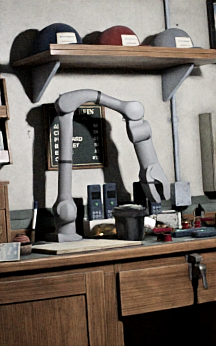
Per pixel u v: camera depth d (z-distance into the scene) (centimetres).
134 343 297.2
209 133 310.7
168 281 247.5
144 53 269.5
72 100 268.5
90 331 233.8
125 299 239.9
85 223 279.8
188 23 315.3
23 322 224.1
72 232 269.2
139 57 270.6
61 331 229.8
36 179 281.5
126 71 300.6
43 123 282.7
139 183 288.4
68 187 269.8
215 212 305.1
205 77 318.5
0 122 274.1
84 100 270.7
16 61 274.4
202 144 314.8
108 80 296.7
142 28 304.7
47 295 227.4
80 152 288.6
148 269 244.1
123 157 298.9
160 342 302.9
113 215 265.2
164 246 246.7
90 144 290.7
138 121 275.1
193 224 288.5
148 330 300.4
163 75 306.6
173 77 301.1
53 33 266.4
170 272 248.0
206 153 313.0
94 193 279.3
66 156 269.6
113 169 296.7
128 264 242.6
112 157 296.7
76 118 288.2
